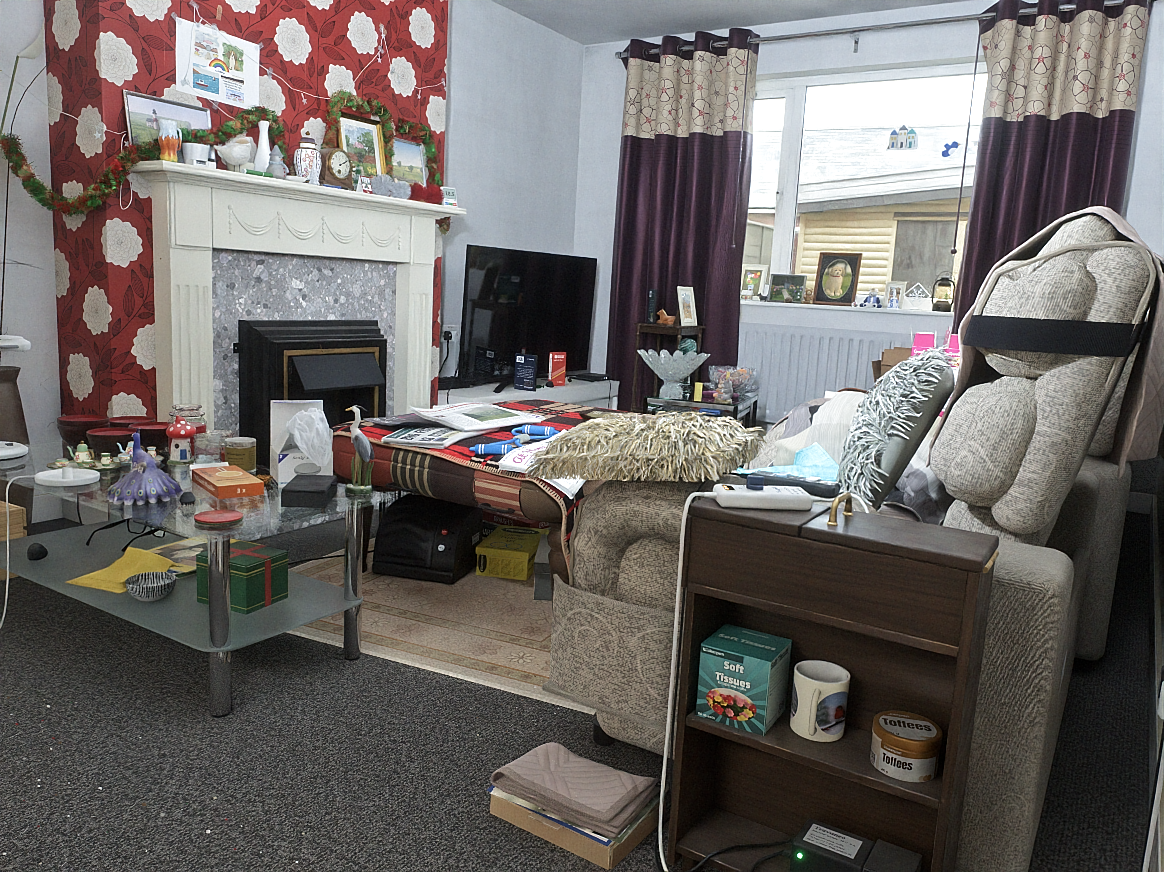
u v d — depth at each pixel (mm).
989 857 1337
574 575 1662
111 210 2864
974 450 1404
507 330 4696
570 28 5184
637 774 1690
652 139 5312
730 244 4991
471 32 4652
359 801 1556
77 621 2267
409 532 2686
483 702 1946
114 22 2797
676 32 5150
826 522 1254
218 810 1509
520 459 2201
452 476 2322
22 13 2865
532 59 5113
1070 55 4057
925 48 4488
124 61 2839
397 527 2701
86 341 2993
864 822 1373
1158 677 2043
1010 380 1411
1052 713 1374
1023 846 1319
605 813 1426
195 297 3057
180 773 1612
